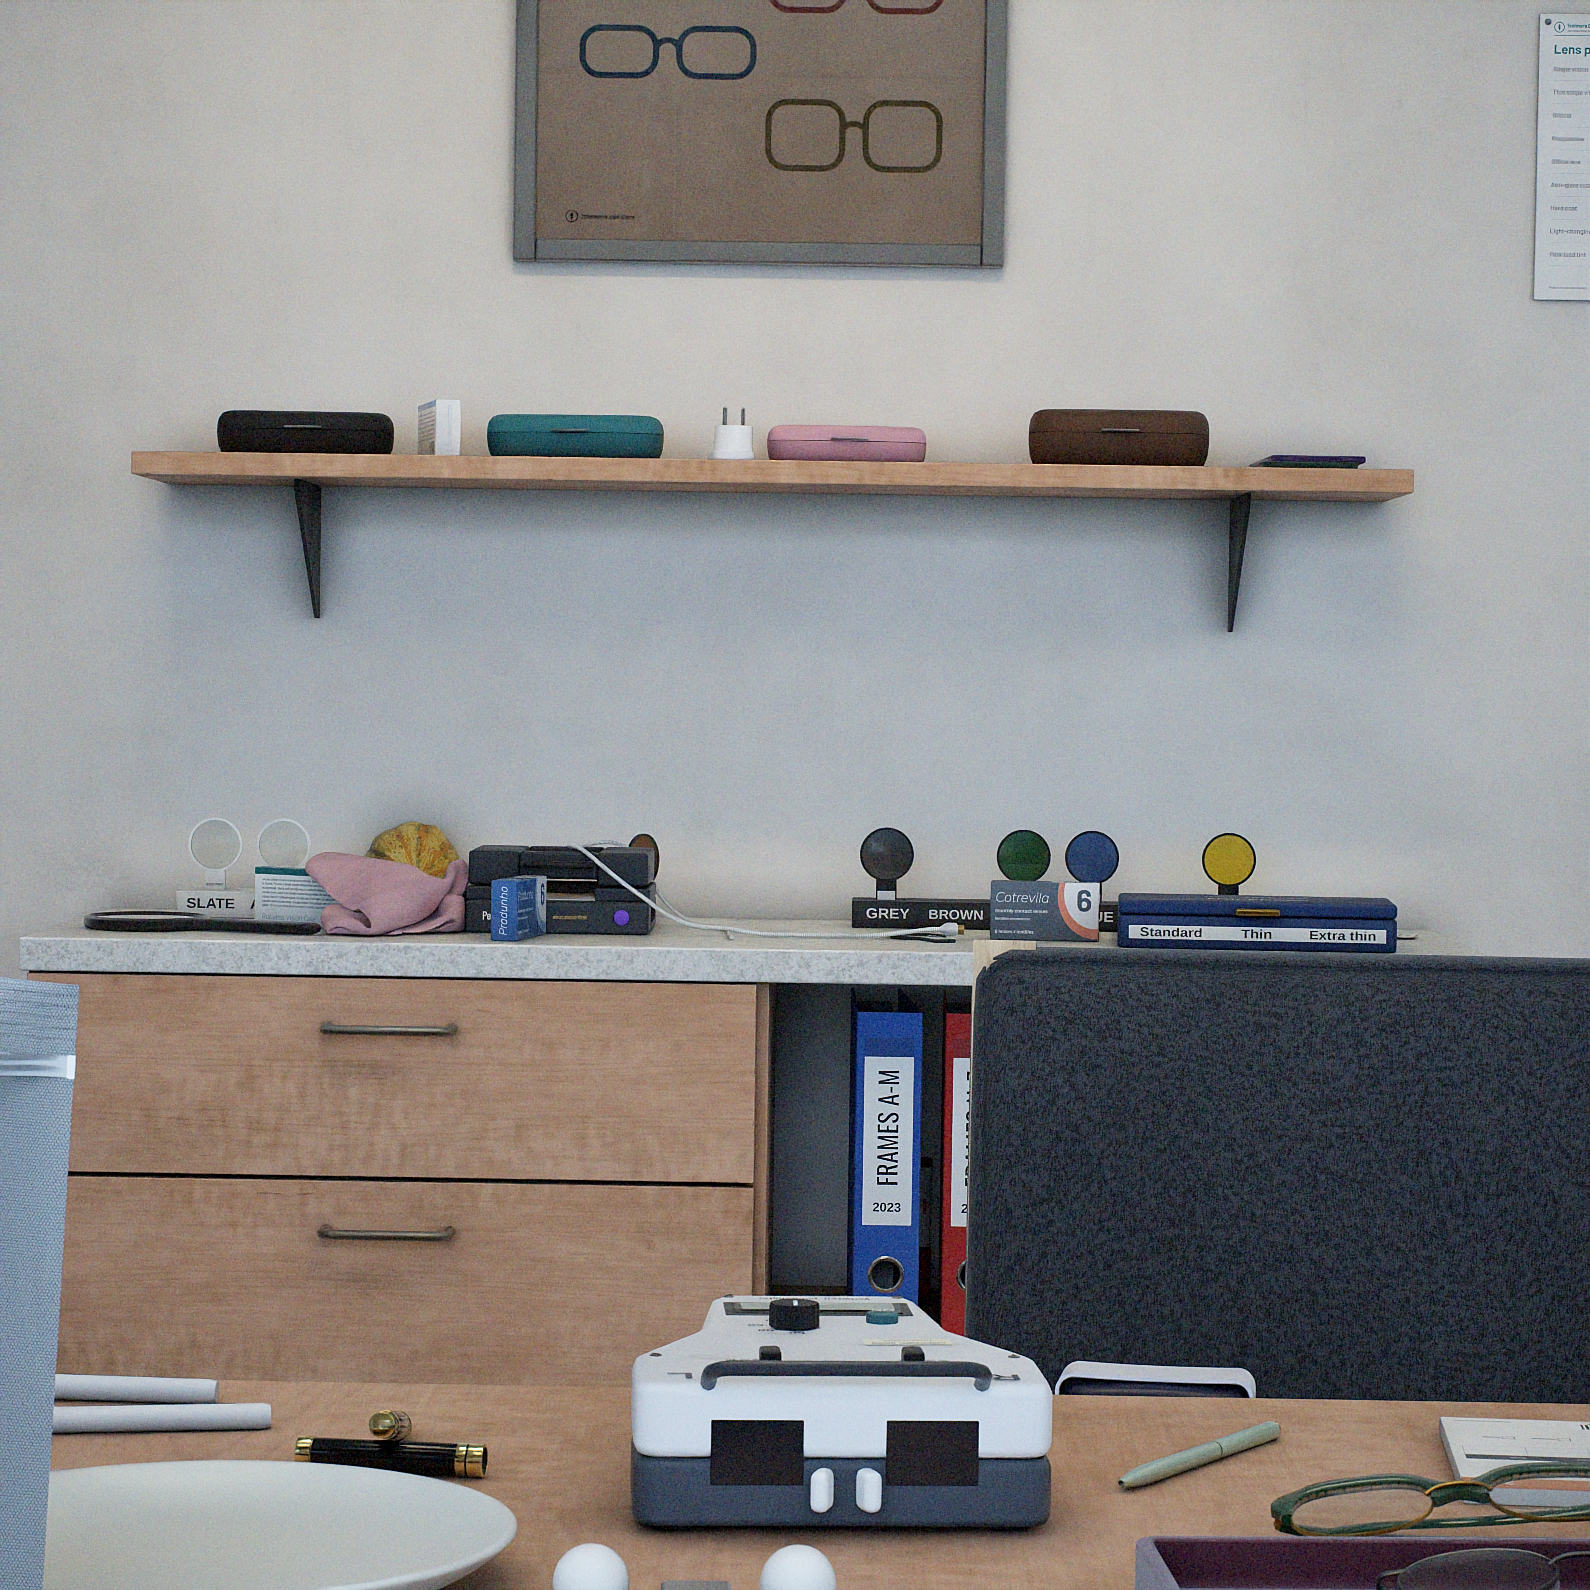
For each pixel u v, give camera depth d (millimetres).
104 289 3833
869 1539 1413
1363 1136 2087
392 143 3825
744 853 3843
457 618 3839
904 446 3704
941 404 3826
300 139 3826
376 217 3827
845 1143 3837
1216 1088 2095
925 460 3828
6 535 3842
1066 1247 2096
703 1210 3436
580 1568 1199
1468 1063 2086
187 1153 3440
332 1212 3440
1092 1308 2091
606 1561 1201
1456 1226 2082
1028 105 3816
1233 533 3784
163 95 3826
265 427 3699
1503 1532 1441
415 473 3635
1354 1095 2091
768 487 3711
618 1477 1515
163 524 3840
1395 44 3809
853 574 3833
